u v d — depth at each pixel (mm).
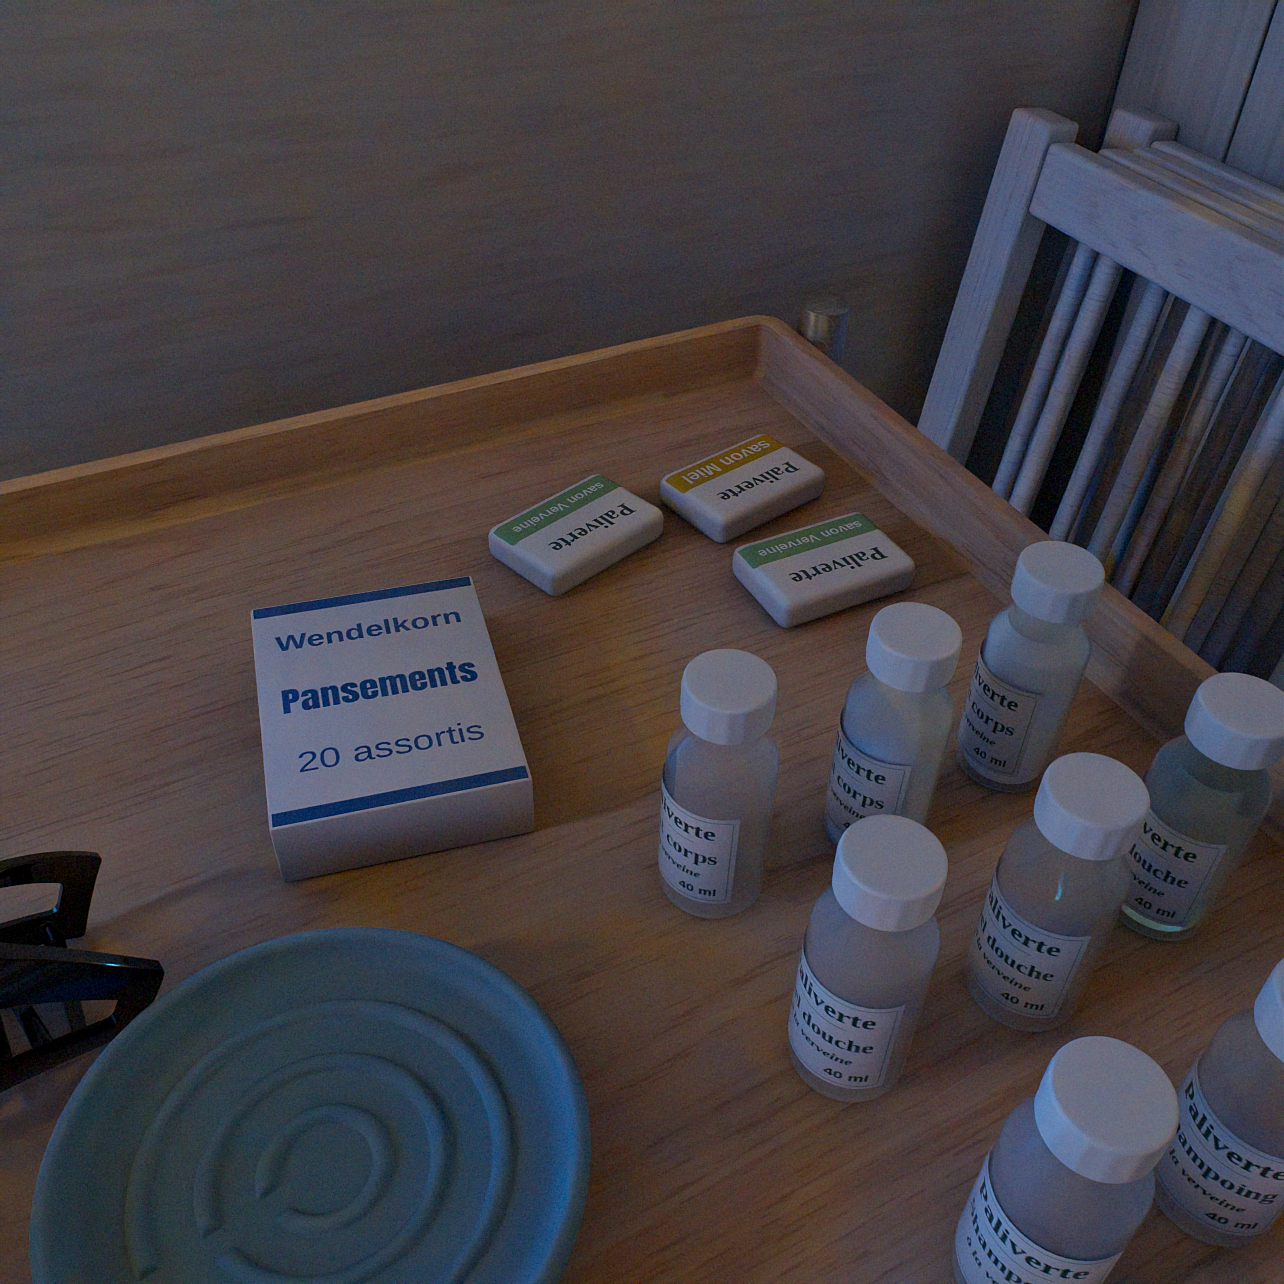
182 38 575
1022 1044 333
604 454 542
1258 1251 294
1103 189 741
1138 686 430
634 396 570
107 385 656
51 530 478
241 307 665
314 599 463
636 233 750
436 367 742
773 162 765
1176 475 779
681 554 490
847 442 547
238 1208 275
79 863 337
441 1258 267
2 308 609
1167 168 769
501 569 479
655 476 530
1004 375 984
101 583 466
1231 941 360
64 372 642
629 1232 293
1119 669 436
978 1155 309
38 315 619
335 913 358
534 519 481
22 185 581
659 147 723
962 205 857
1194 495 804
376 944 319
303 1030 307
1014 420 959
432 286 709
